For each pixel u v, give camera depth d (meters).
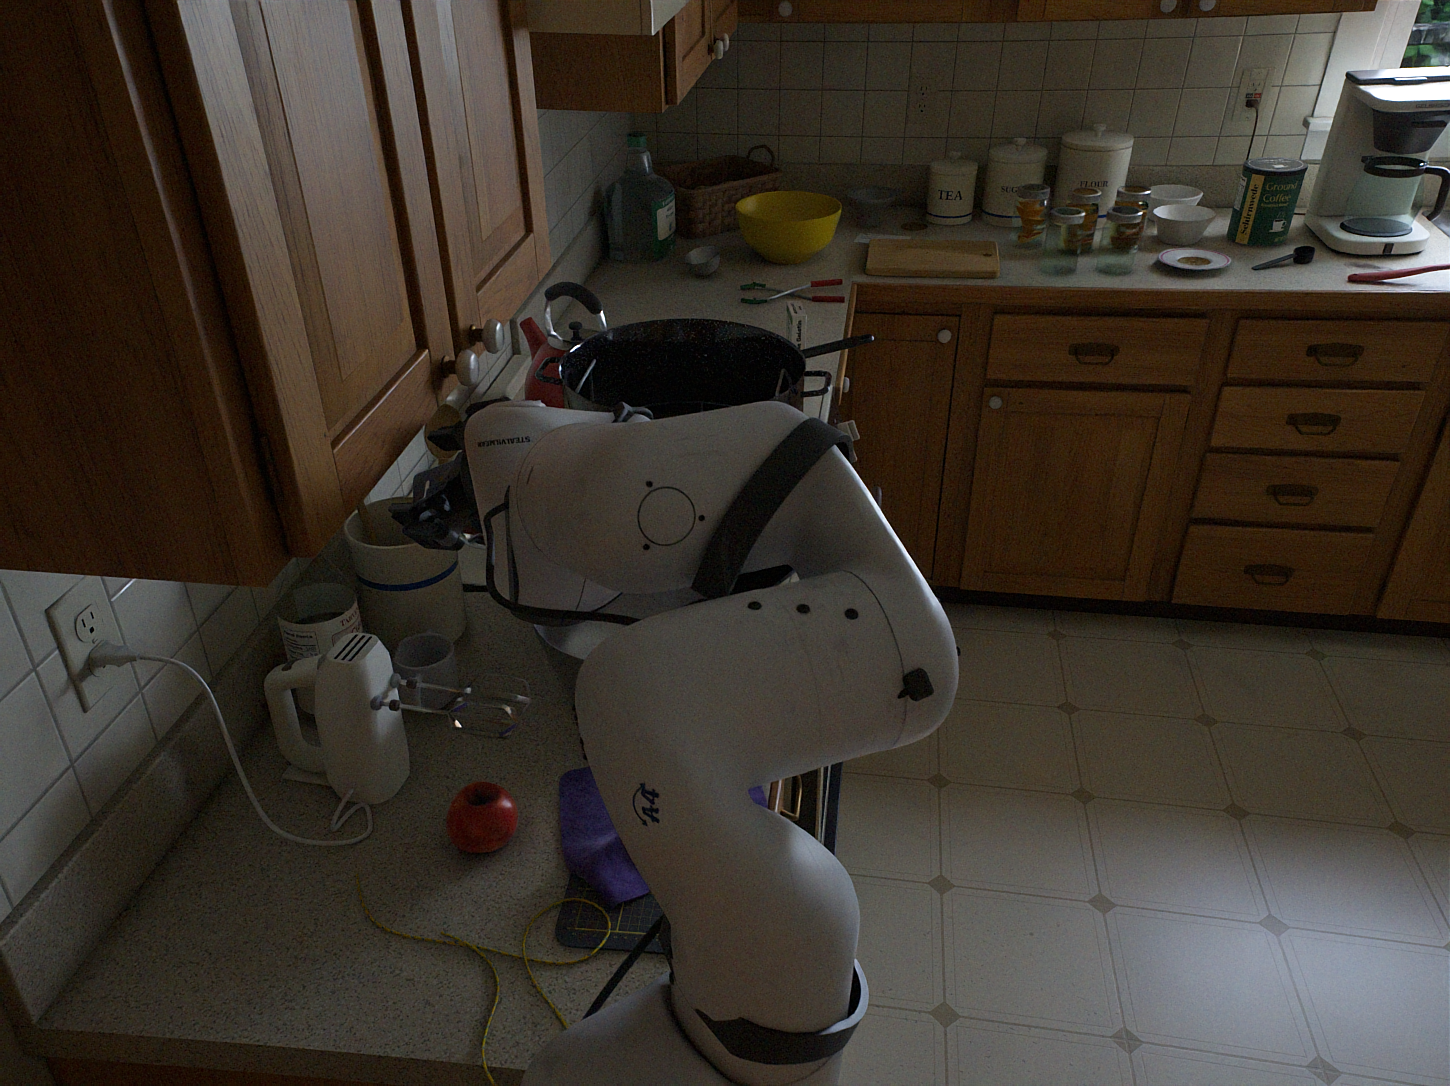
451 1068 1.066
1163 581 3.094
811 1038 0.538
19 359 0.762
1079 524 3.018
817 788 1.800
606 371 1.796
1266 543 2.978
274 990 1.128
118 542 0.827
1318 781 2.711
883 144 3.188
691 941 0.509
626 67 2.027
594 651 0.510
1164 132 3.091
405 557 1.472
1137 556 3.043
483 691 1.255
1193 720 2.883
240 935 1.182
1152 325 2.733
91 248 0.716
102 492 0.807
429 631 1.489
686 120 3.224
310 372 0.827
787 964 0.505
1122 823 2.596
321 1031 1.090
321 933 1.181
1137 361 2.780
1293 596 3.045
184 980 1.141
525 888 1.223
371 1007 1.109
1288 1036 2.173
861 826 2.584
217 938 1.180
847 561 0.563
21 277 0.732
